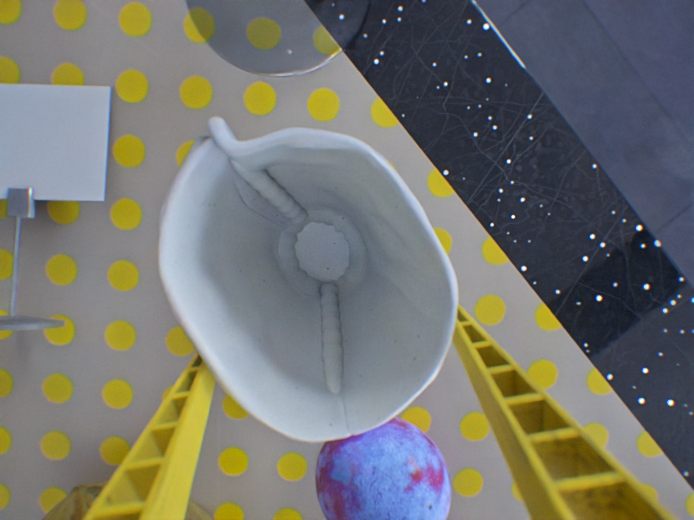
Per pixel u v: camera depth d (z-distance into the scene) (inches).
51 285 8.87
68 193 8.30
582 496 3.51
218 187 6.18
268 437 9.17
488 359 5.35
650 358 9.13
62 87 8.42
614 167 44.91
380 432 7.58
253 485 9.27
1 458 9.21
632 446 9.18
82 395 9.08
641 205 45.27
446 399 9.09
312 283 8.50
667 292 9.00
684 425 9.26
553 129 8.69
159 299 8.89
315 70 8.47
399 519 6.92
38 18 8.38
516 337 8.96
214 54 8.44
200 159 5.35
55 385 9.06
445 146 8.72
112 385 9.06
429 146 8.72
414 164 8.64
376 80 8.60
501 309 8.91
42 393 9.08
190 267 5.87
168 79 8.49
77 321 8.94
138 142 8.60
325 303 7.84
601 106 44.34
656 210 45.32
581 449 3.94
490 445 9.18
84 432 9.16
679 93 44.21
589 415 9.12
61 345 8.98
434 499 7.12
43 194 8.30
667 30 43.64
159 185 8.68
